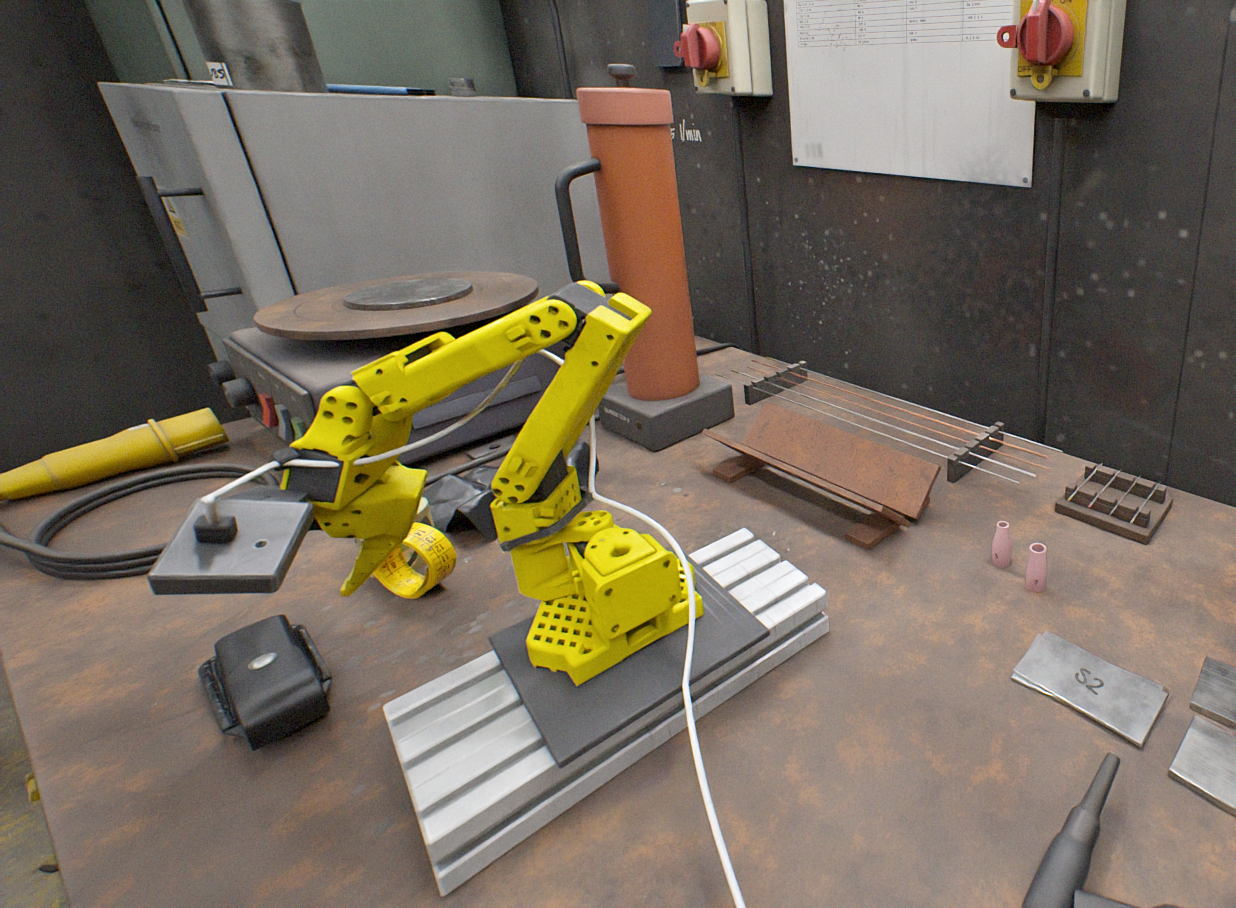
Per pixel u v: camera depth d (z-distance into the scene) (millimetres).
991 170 854
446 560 553
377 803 404
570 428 414
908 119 904
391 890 363
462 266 1056
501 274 928
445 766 382
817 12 942
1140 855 380
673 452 796
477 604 555
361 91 1007
